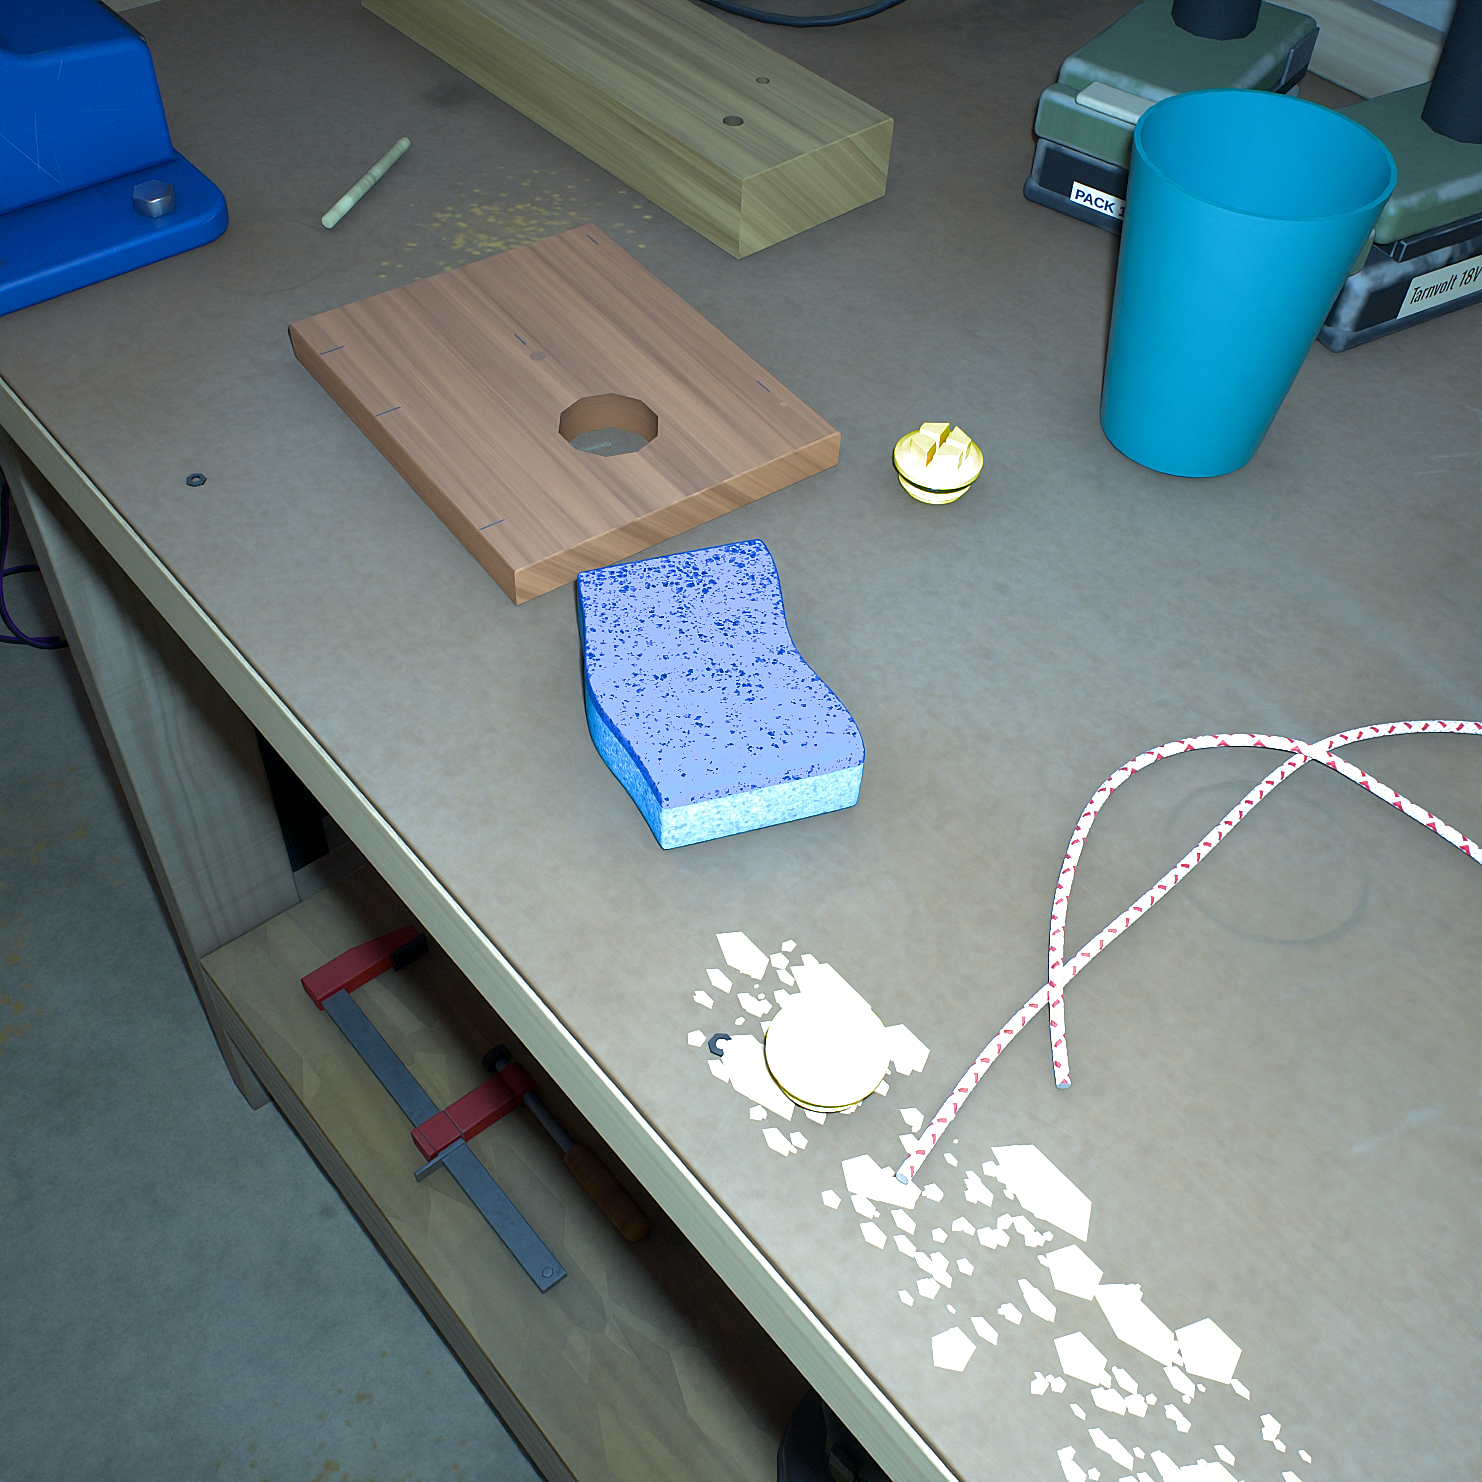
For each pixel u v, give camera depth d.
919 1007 0.452
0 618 1.787
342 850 1.313
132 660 1.005
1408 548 0.592
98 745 1.673
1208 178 0.592
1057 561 0.579
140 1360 1.261
